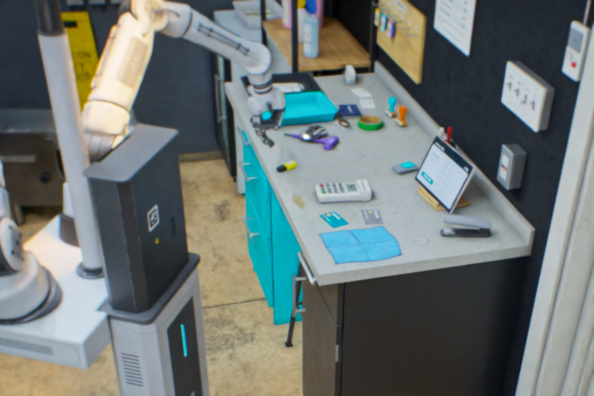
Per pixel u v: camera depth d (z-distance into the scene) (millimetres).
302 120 2937
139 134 1759
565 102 2089
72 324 1739
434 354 2516
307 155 2751
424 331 2445
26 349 1740
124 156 1672
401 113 2962
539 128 2180
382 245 2312
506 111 2397
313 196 2524
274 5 4125
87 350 1722
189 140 4534
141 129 1780
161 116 4402
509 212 2441
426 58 2903
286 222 3169
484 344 2563
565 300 2274
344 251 2277
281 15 3959
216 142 4593
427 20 2844
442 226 2422
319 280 2192
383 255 2271
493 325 2527
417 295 2351
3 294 1666
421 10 2880
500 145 2465
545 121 2173
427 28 2854
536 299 2353
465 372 2611
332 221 2407
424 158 2592
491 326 2526
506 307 2499
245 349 3309
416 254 2289
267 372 3204
